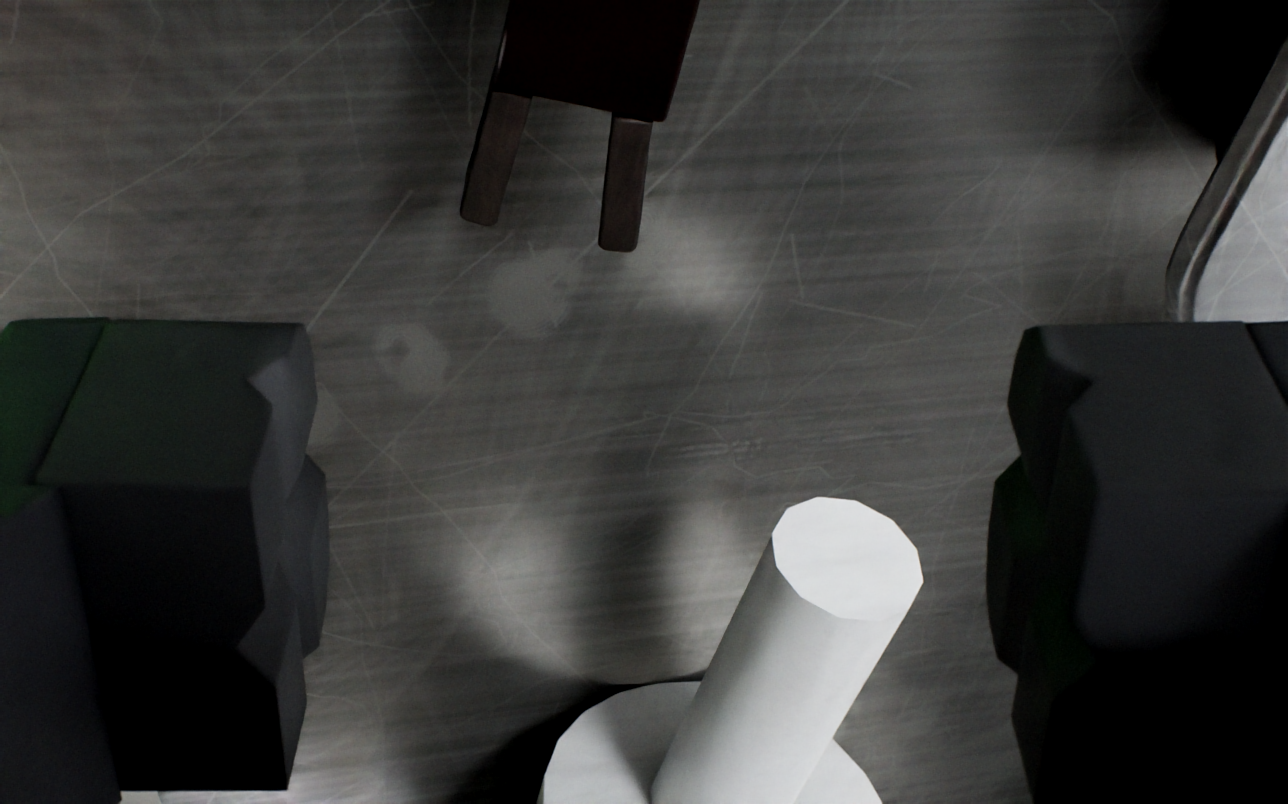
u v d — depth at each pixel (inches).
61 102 8.28
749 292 10.39
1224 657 3.19
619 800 12.27
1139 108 10.19
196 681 3.41
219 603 3.30
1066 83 9.90
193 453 3.23
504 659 12.29
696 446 11.24
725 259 10.15
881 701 14.03
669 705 12.88
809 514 10.43
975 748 14.97
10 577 3.12
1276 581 3.09
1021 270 10.89
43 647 3.24
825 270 10.43
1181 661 3.21
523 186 9.37
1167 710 3.27
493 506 11.12
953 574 13.04
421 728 12.60
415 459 10.63
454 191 9.27
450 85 8.80
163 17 8.11
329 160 8.92
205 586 3.28
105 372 3.45
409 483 10.76
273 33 8.32
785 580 10.13
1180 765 3.34
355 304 9.64
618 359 10.49
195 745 3.50
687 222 9.87
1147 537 3.06
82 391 3.40
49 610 3.22
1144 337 3.41
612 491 11.33
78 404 3.36
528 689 12.62
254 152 8.76
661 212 9.77
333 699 12.09
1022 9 9.44
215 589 3.28
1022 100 9.90
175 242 9.02
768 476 11.65
